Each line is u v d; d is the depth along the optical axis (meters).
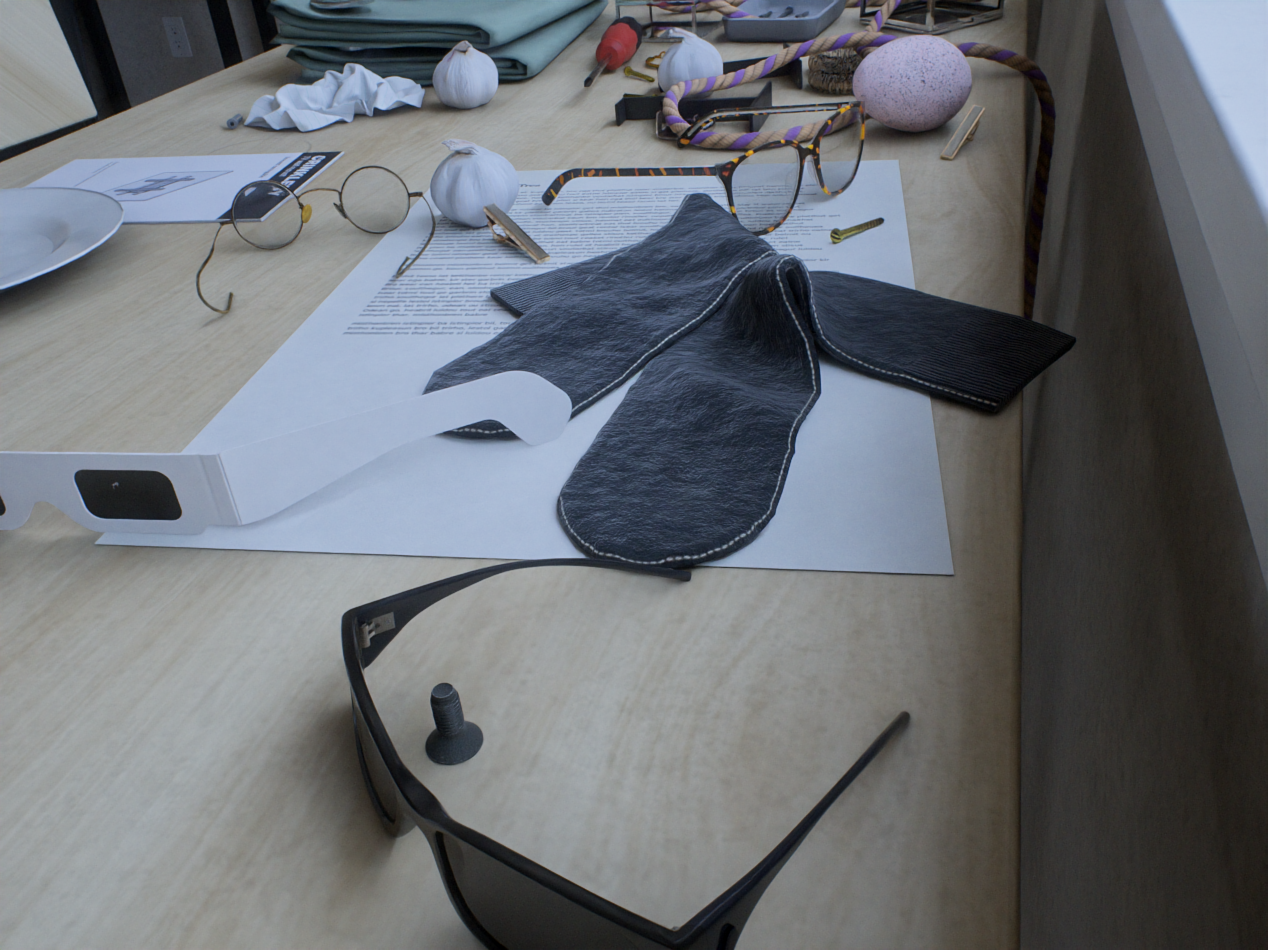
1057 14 1.817
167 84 3.496
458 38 0.925
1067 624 0.796
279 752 0.301
